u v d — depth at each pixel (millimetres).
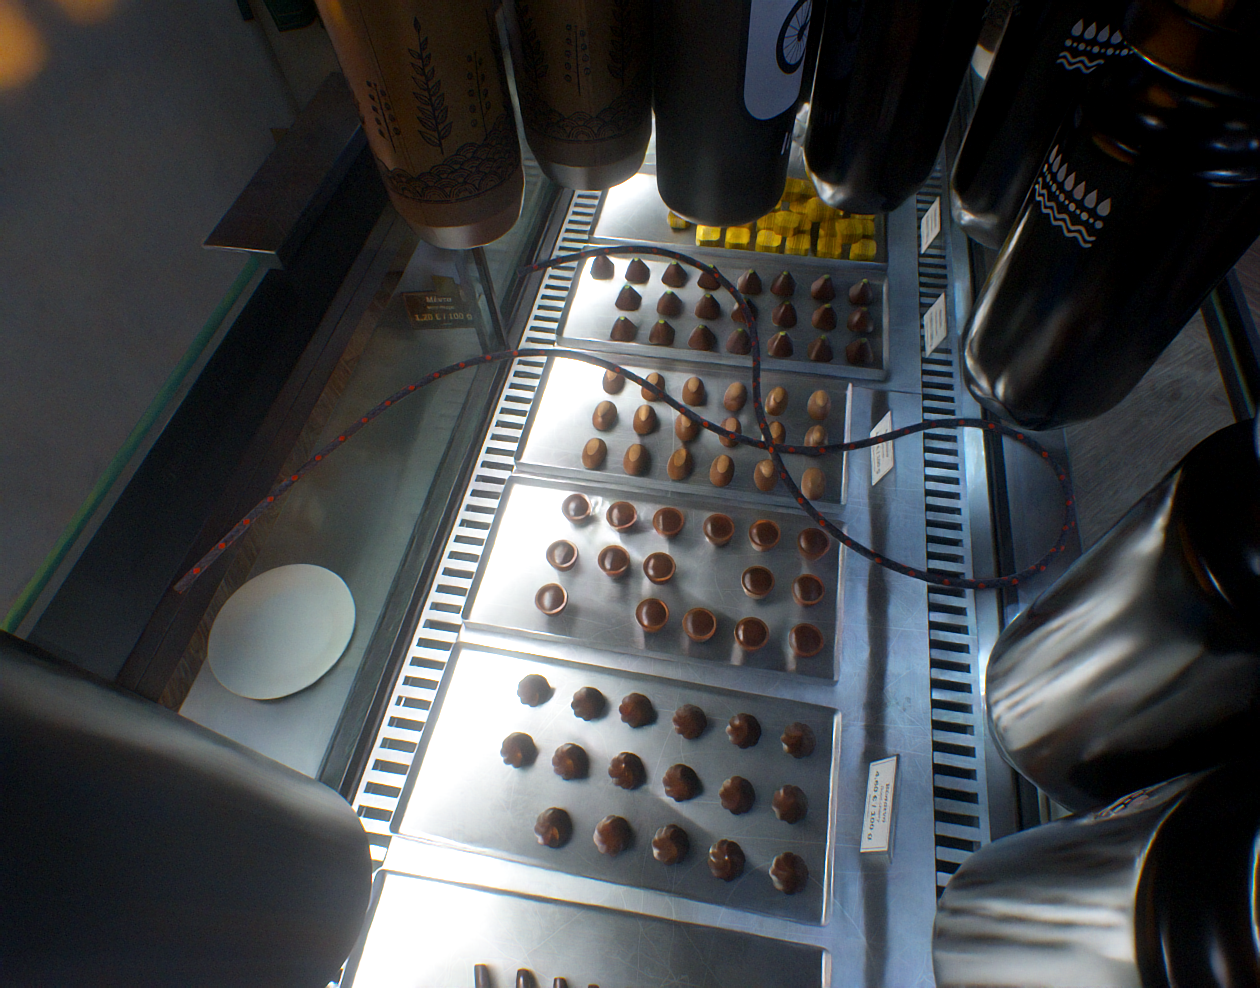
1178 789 128
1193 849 118
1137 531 168
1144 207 225
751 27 310
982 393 321
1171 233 228
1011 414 316
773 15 309
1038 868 159
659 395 337
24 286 1338
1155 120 218
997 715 235
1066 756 207
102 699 133
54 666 126
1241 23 185
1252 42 187
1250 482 150
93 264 1470
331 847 204
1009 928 161
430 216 372
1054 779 219
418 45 302
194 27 1638
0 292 1297
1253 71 189
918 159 372
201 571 294
